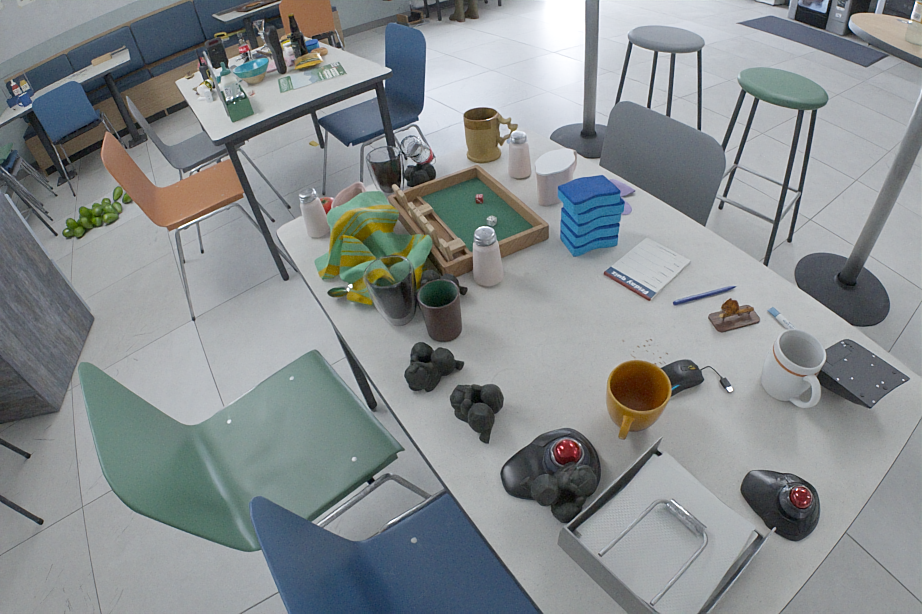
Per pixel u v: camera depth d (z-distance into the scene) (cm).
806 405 64.0
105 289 232.6
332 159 292.0
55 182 353.3
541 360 80.7
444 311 79.3
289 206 257.9
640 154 132.3
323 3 337.0
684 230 99.5
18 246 167.2
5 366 153.7
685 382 72.1
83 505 147.6
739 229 211.7
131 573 130.6
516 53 396.2
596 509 62.2
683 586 51.1
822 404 68.3
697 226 100.1
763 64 359.2
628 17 465.3
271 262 228.3
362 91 185.8
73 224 272.3
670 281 89.8
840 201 221.3
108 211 279.5
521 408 75.0
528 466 66.7
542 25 455.5
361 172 215.8
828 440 64.1
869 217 155.0
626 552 54.9
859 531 116.7
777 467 62.8
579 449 63.9
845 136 268.8
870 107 300.0
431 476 148.2
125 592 126.2
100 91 371.1
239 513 96.4
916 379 68.1
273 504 67.6
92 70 319.1
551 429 72.0
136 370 190.0
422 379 76.6
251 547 89.9
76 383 188.5
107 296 228.2
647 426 66.4
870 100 309.0
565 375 78.2
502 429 72.9
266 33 186.9
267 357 187.6
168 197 197.3
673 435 68.8
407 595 83.8
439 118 314.9
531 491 60.9
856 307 170.2
